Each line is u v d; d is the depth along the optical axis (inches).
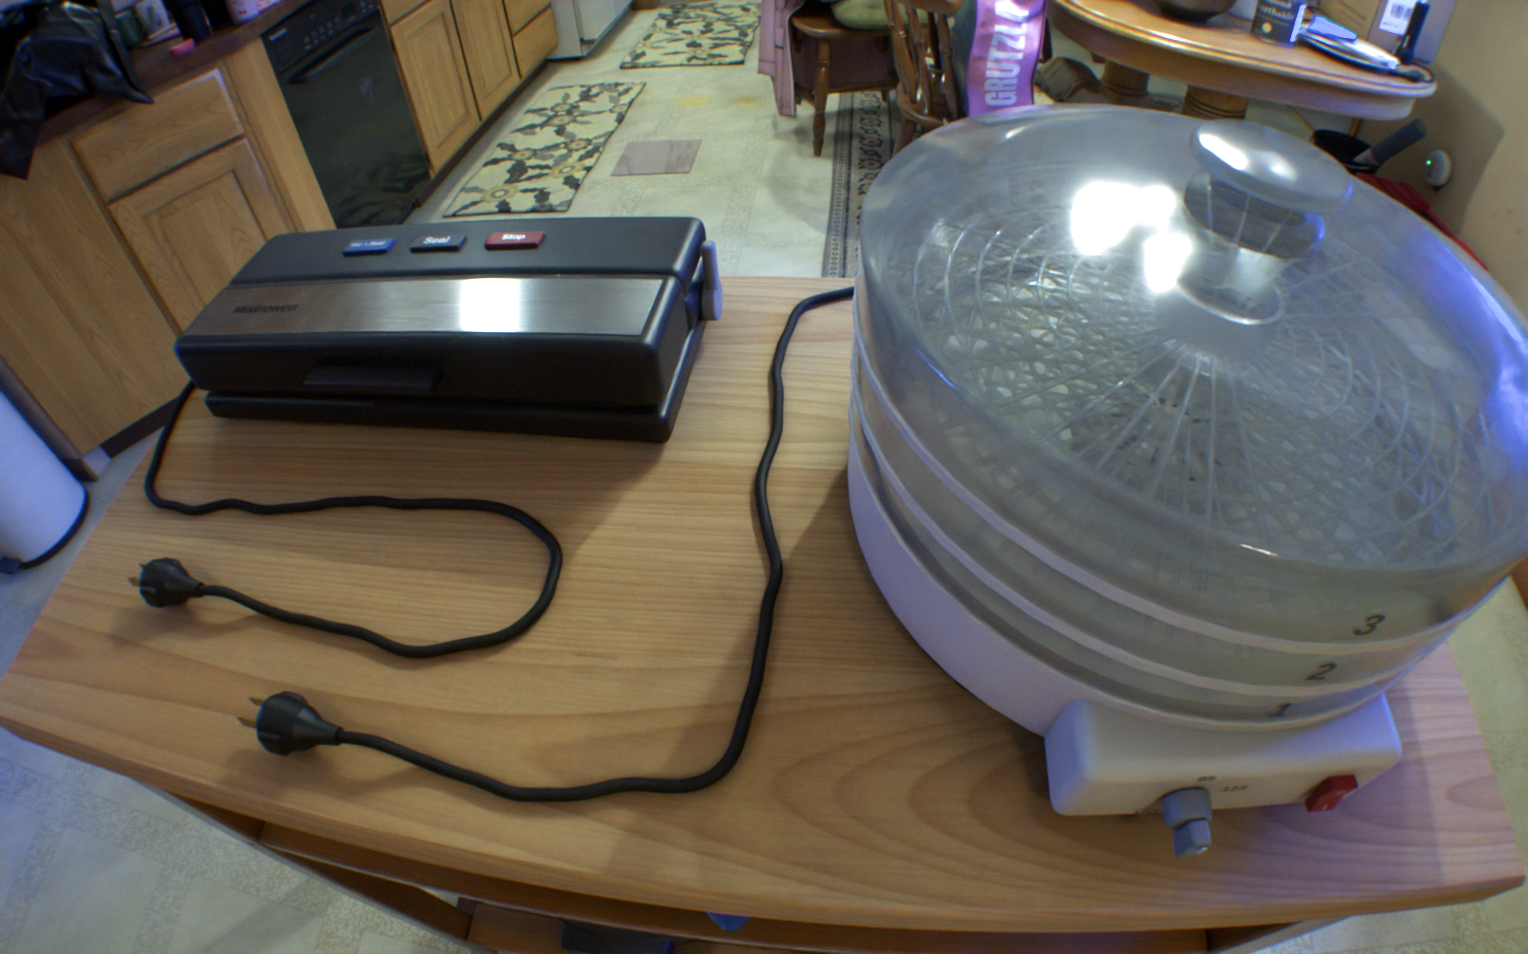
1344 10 58.88
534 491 17.66
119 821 45.67
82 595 16.31
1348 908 10.81
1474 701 45.57
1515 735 43.26
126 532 17.64
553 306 17.09
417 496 17.79
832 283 22.26
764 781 13.07
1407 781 11.68
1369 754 9.76
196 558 16.92
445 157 98.80
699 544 16.44
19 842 43.95
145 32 65.73
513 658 14.87
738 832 12.50
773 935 20.03
